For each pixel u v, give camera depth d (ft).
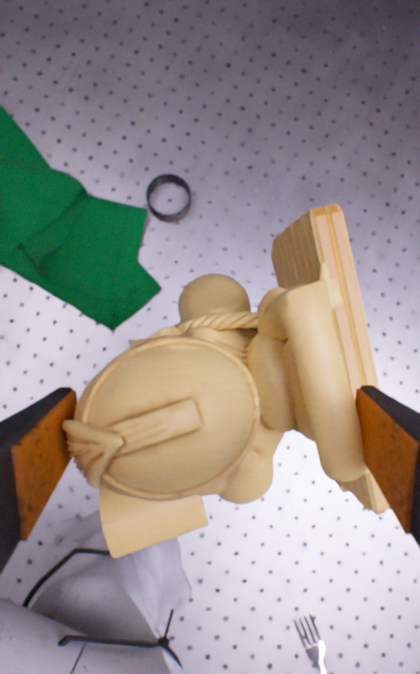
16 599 1.986
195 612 2.029
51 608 1.300
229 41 2.399
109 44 2.350
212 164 2.309
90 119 2.291
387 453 0.336
